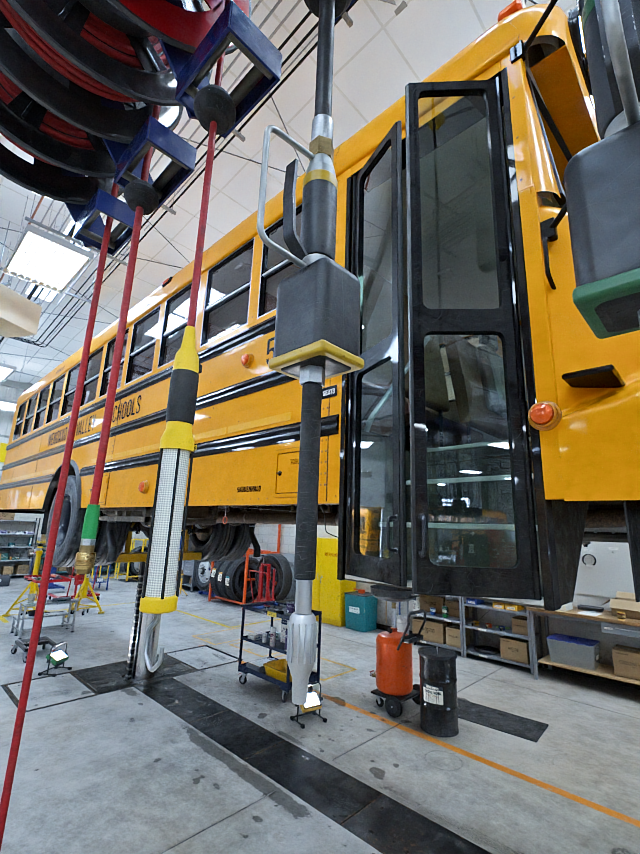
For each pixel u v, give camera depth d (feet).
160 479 1.930
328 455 6.706
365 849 8.220
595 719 14.452
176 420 1.976
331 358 1.377
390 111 7.283
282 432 7.534
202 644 21.730
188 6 3.284
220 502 8.541
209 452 9.119
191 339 2.112
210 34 2.322
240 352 9.092
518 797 10.014
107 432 2.732
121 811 9.047
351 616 26.250
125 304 2.934
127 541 17.248
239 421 8.624
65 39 2.547
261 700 15.040
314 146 1.637
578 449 4.290
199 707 14.290
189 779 10.260
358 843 8.370
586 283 0.820
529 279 4.985
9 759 2.882
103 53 2.695
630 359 4.625
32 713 13.419
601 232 0.813
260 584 30.373
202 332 10.532
